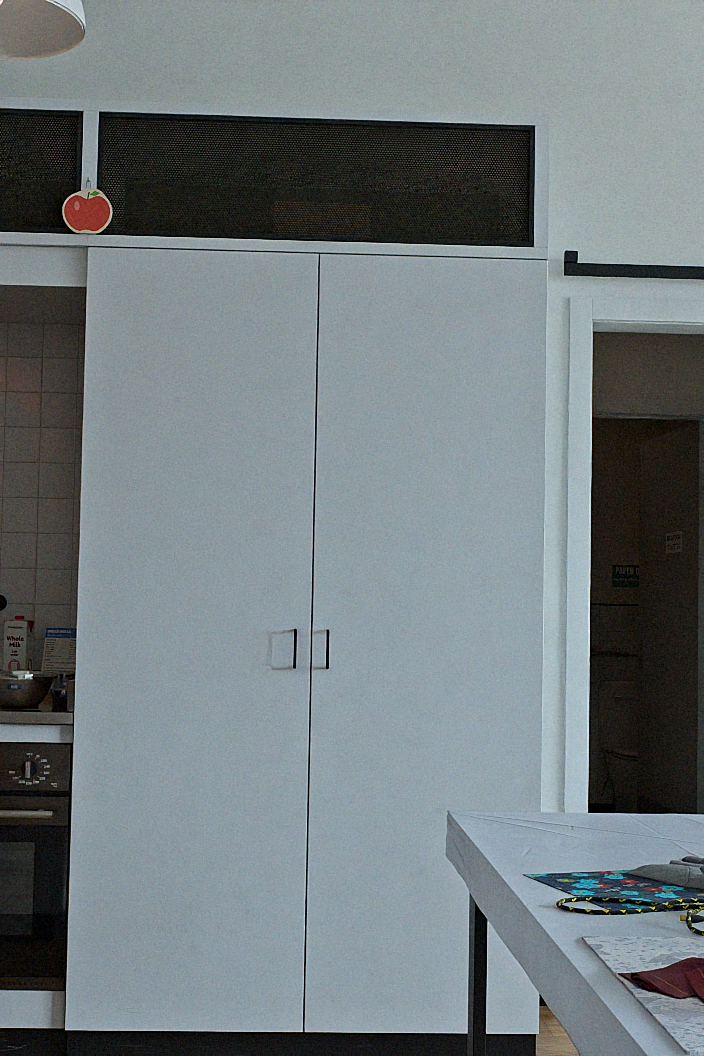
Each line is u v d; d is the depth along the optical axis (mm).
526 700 3838
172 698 3801
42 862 3775
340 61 4597
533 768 3829
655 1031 1498
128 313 3853
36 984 3758
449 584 3847
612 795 8546
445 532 3854
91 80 4562
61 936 3766
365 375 3869
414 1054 3830
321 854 3795
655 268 4555
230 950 3772
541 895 2216
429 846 3807
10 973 3756
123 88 4564
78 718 3789
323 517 3844
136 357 3847
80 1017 3747
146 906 3769
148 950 3763
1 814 3725
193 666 3808
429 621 3840
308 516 3842
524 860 2530
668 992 1631
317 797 3802
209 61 4580
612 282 4593
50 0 2910
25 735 3801
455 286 3892
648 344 6674
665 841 2777
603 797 8543
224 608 3820
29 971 3758
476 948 2772
